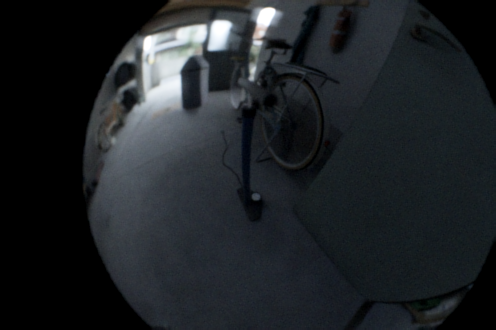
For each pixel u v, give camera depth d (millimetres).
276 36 863
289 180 923
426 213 180
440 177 141
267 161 984
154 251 253
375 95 224
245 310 287
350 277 482
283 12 567
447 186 124
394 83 169
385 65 160
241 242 539
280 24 717
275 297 385
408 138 196
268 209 720
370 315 301
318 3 290
